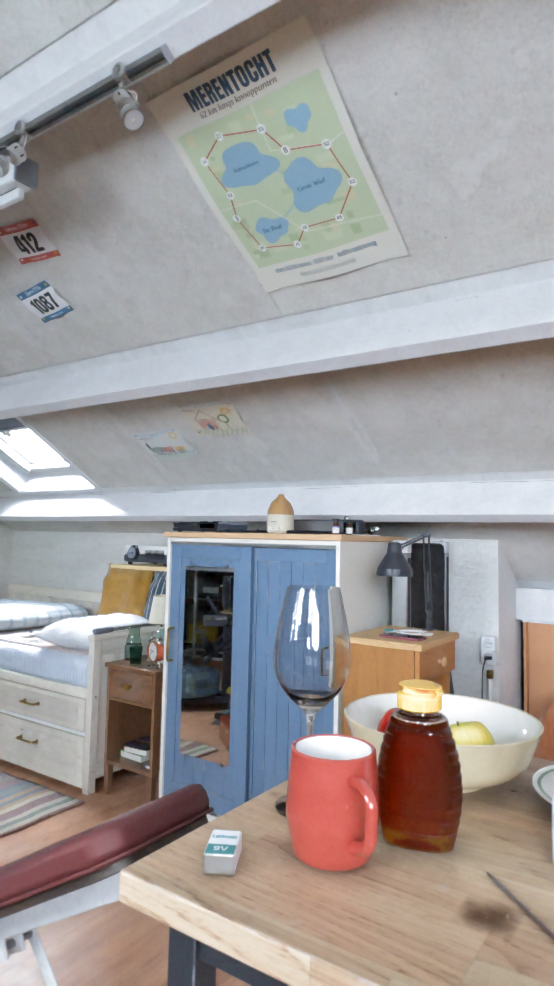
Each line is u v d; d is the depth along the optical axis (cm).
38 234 220.6
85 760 296.2
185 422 291.7
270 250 194.7
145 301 232.7
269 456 293.1
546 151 147.4
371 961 42.2
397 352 191.0
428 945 44.0
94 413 310.7
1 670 338.7
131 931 193.7
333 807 52.9
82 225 211.6
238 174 175.8
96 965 178.0
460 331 179.3
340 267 191.2
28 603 422.6
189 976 51.8
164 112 169.0
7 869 85.4
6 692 334.1
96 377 273.6
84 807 281.0
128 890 52.3
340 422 255.5
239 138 166.9
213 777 262.4
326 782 53.3
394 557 218.3
